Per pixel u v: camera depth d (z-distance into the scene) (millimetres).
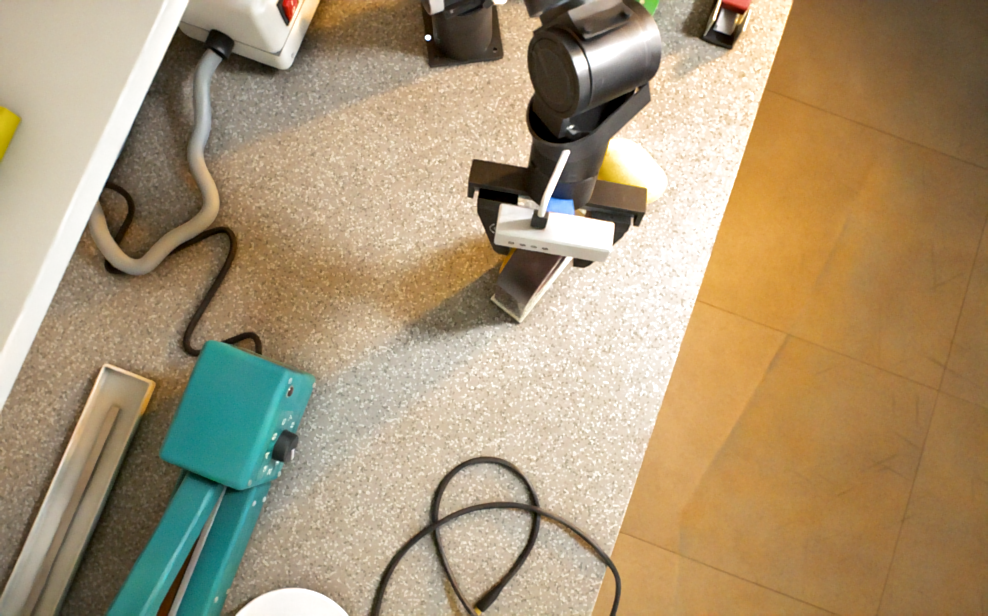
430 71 788
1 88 393
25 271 379
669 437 1637
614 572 718
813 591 1594
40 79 394
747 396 1652
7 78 393
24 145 388
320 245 760
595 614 1584
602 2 415
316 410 737
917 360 1667
